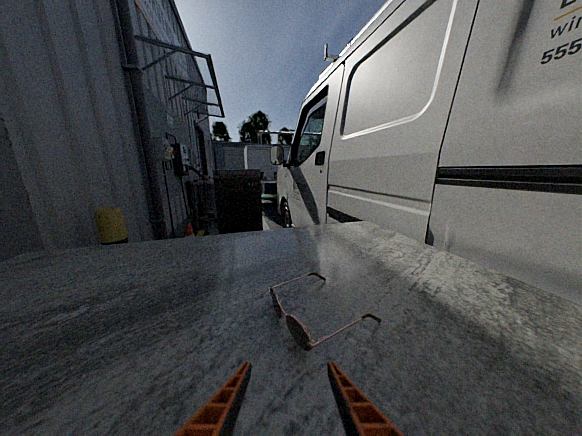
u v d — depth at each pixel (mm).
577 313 354
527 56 471
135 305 380
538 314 351
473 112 563
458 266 519
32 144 828
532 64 462
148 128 1700
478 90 555
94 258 583
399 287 430
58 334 316
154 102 2117
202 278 471
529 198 459
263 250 628
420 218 735
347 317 344
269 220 4156
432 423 203
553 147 421
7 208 780
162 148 2046
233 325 329
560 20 427
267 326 326
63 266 537
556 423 204
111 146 1332
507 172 494
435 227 682
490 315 348
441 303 379
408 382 241
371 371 253
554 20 434
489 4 543
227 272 497
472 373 251
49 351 287
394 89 870
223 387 104
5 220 786
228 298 397
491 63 530
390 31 897
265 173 6558
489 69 533
